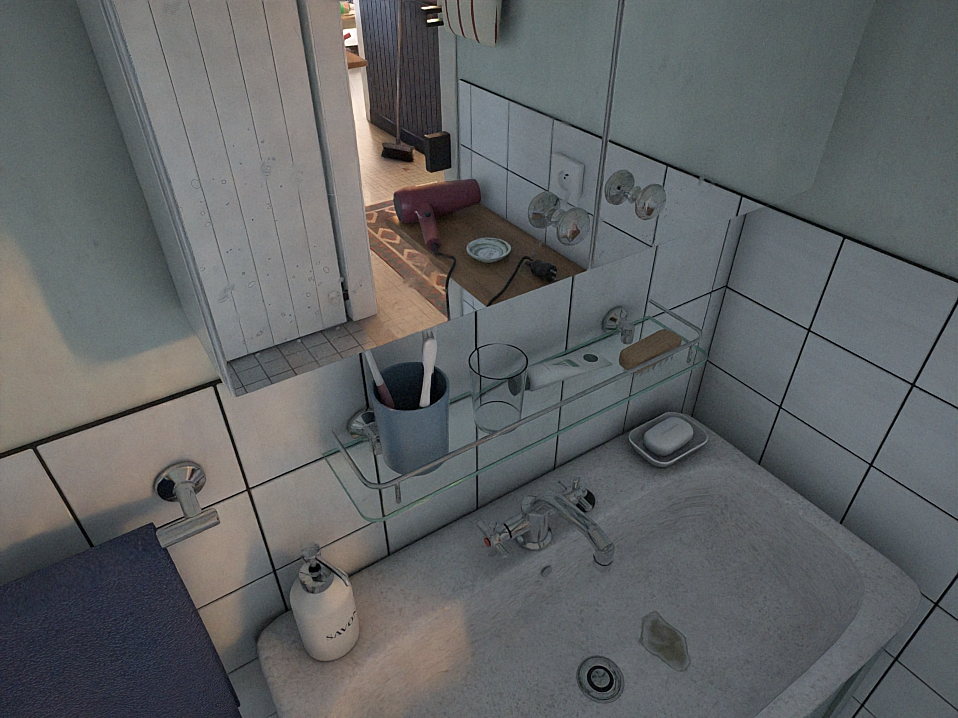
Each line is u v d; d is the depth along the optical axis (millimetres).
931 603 959
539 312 849
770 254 983
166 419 626
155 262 553
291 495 770
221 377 495
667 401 1167
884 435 929
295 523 798
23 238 492
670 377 851
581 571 1018
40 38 440
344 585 773
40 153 471
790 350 1010
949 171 759
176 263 485
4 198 473
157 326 583
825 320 943
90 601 582
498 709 897
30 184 477
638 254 902
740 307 1063
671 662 949
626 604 1021
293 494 770
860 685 1126
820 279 928
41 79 451
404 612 861
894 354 876
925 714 1036
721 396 1165
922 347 843
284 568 829
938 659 982
